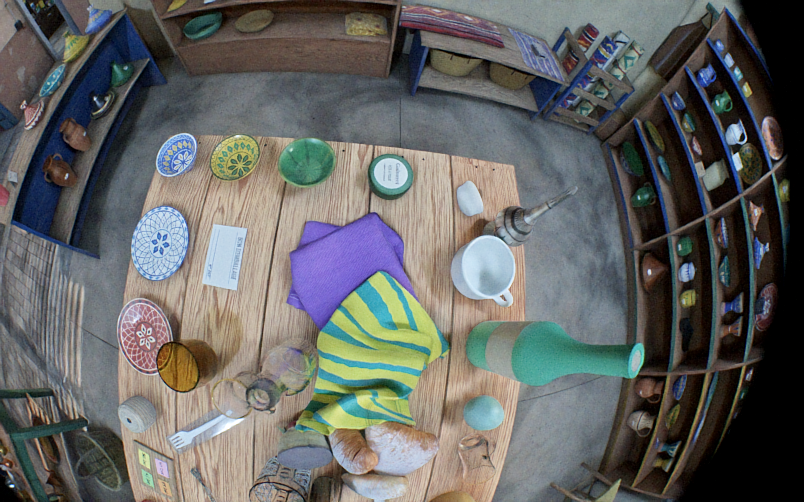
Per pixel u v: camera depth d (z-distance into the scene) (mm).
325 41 1440
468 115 1595
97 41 891
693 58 459
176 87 1664
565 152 1541
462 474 296
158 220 435
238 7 1441
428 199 474
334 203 468
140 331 365
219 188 474
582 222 1358
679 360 560
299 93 1618
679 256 801
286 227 452
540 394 1008
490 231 443
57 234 946
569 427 898
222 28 1468
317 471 305
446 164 500
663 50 808
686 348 547
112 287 1157
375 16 1431
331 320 382
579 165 1510
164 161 459
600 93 1281
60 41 2407
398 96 1625
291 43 1461
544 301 1195
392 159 465
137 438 288
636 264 1151
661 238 932
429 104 1611
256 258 432
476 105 1631
